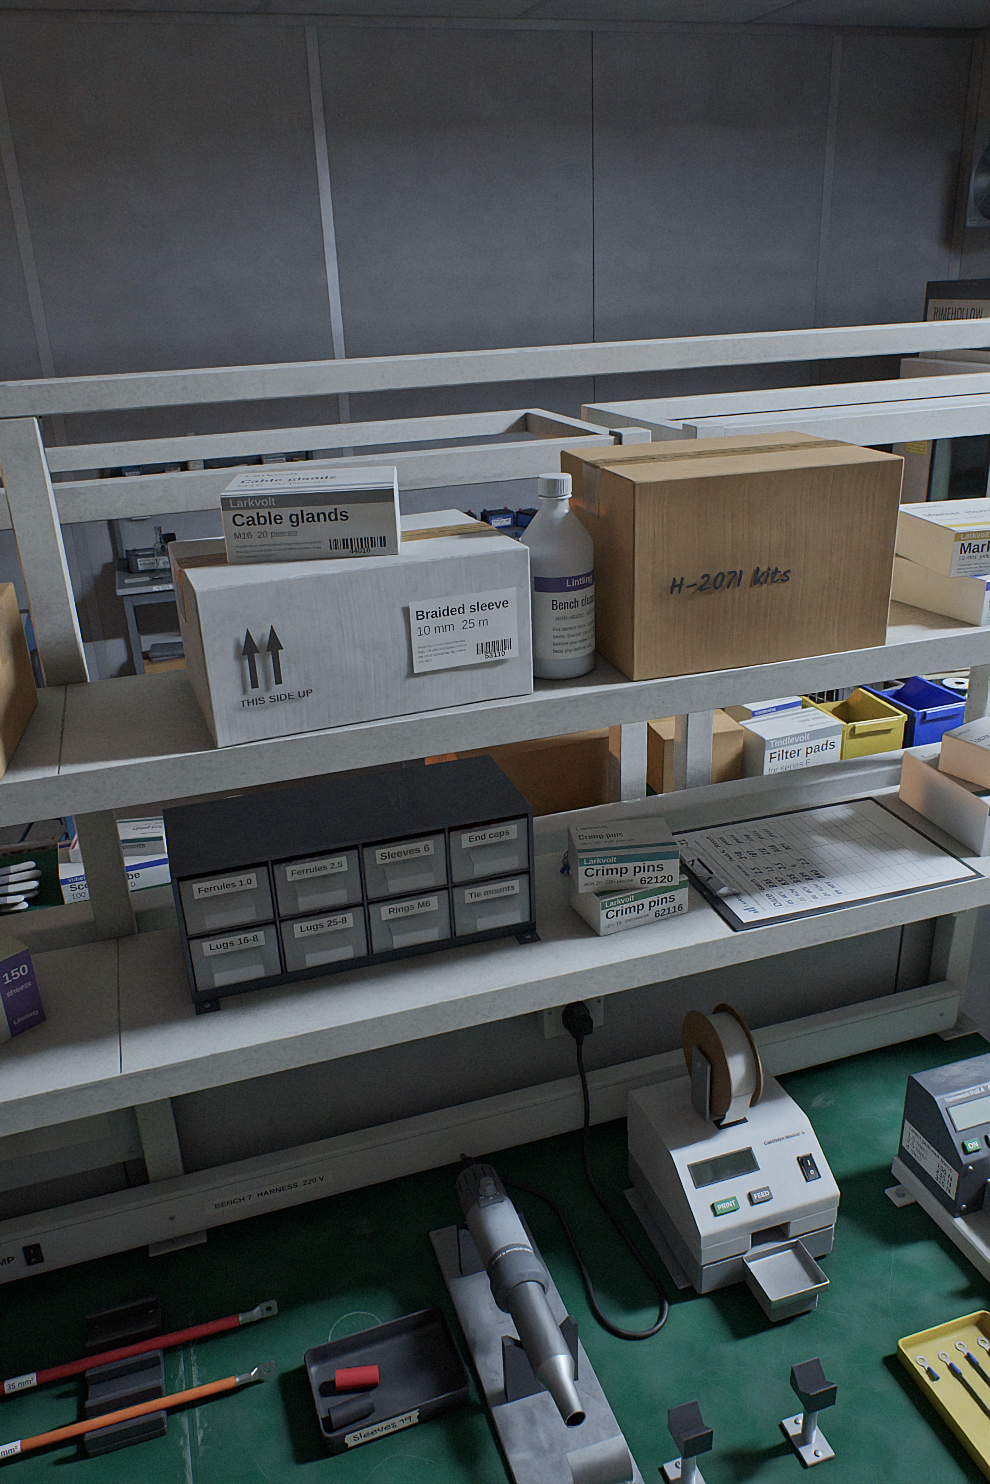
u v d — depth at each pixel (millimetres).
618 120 5277
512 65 5049
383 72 4898
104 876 1211
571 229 5391
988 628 1169
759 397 1776
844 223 5811
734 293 5762
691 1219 1270
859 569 1082
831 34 5438
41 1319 1300
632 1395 1183
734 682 1066
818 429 1430
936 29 5590
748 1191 1285
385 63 4888
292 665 949
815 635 1097
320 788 1223
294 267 5071
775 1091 1389
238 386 1074
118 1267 1365
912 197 5876
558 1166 1489
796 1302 1250
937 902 1258
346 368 1099
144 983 1156
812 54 5447
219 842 1115
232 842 1114
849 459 1047
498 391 5565
